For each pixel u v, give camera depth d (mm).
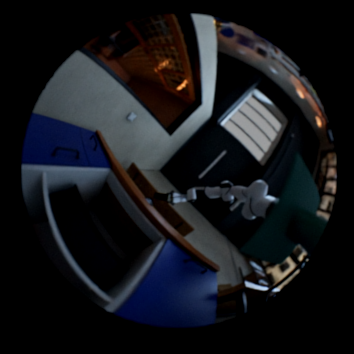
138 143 1203
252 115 2665
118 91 498
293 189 138
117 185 441
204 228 1795
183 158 2809
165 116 2596
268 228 156
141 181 1207
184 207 1970
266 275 771
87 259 116
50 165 138
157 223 404
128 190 443
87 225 205
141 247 430
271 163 1919
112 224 484
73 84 172
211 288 203
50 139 148
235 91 2095
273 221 153
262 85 2023
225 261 1140
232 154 2473
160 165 2462
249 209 416
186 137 2314
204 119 2218
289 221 134
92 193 436
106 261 161
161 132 1407
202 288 194
